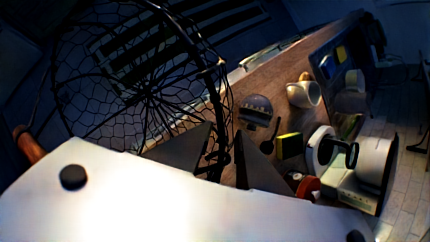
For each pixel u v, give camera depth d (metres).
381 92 0.832
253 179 0.068
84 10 0.805
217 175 0.114
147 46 1.090
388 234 0.307
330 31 0.587
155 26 1.080
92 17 0.856
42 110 0.817
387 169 0.294
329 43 0.581
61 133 0.919
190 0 1.137
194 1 1.153
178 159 0.066
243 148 0.093
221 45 1.322
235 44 1.371
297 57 0.508
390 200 0.387
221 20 1.278
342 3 0.985
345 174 0.520
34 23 0.440
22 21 0.322
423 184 0.290
